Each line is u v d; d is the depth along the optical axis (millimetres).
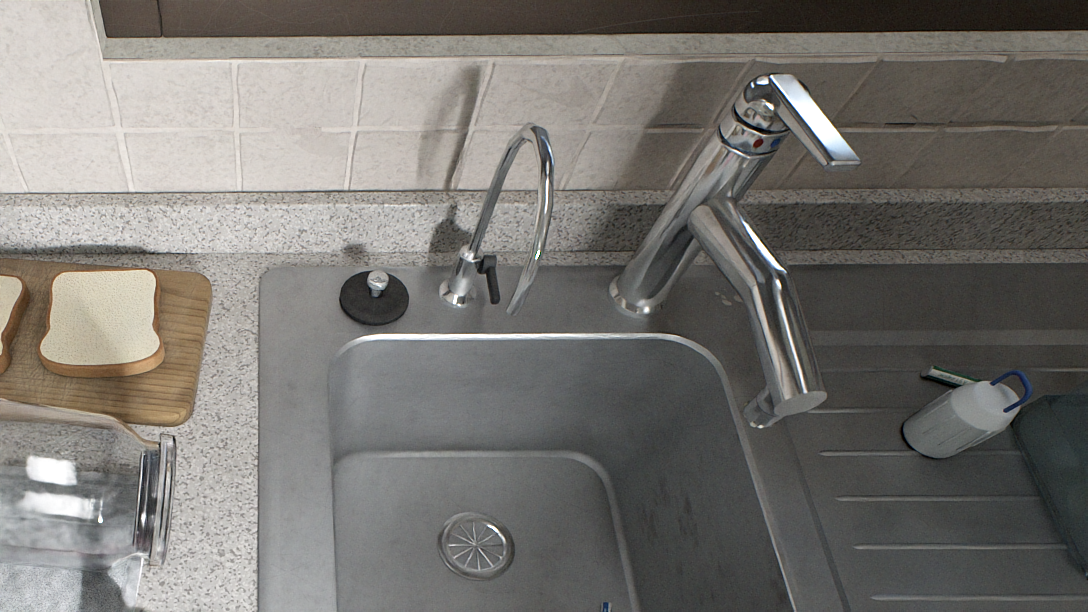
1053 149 525
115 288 547
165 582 481
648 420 628
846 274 579
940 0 452
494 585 657
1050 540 490
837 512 500
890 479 510
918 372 547
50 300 543
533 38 471
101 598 472
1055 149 525
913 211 556
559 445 701
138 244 590
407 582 659
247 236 581
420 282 580
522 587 656
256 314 573
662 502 614
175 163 537
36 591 475
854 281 576
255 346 560
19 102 491
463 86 480
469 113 498
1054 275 577
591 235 580
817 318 562
